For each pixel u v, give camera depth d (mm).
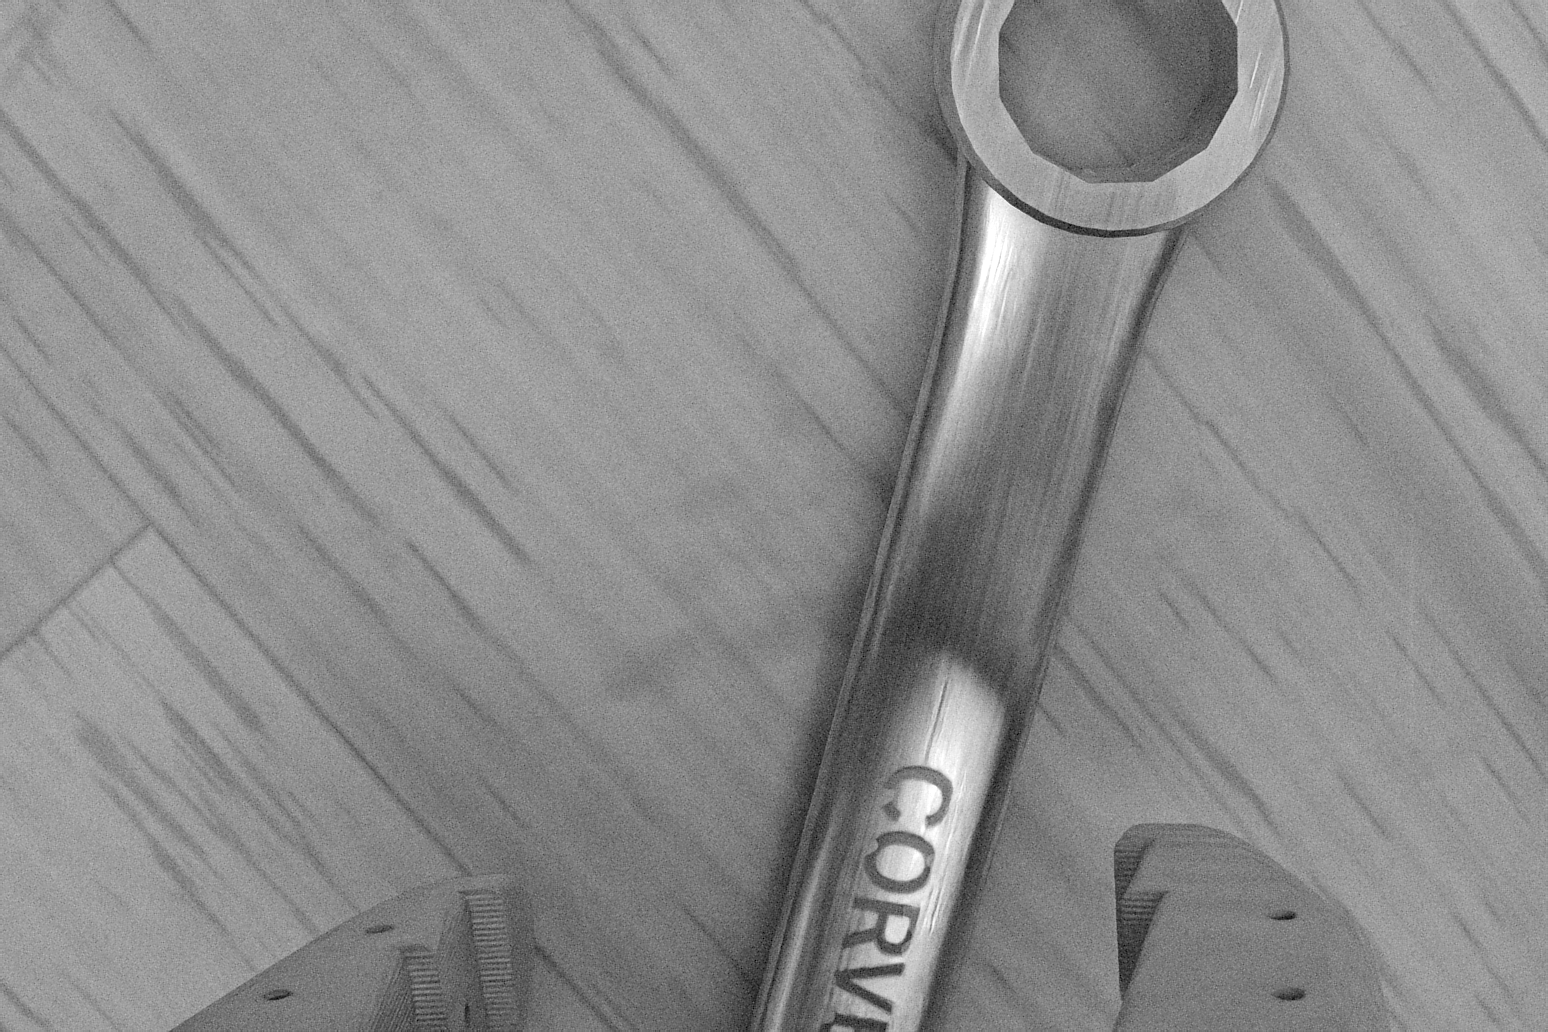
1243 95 116
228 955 138
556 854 136
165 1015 139
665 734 134
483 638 133
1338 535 131
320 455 130
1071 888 137
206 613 132
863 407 129
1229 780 135
